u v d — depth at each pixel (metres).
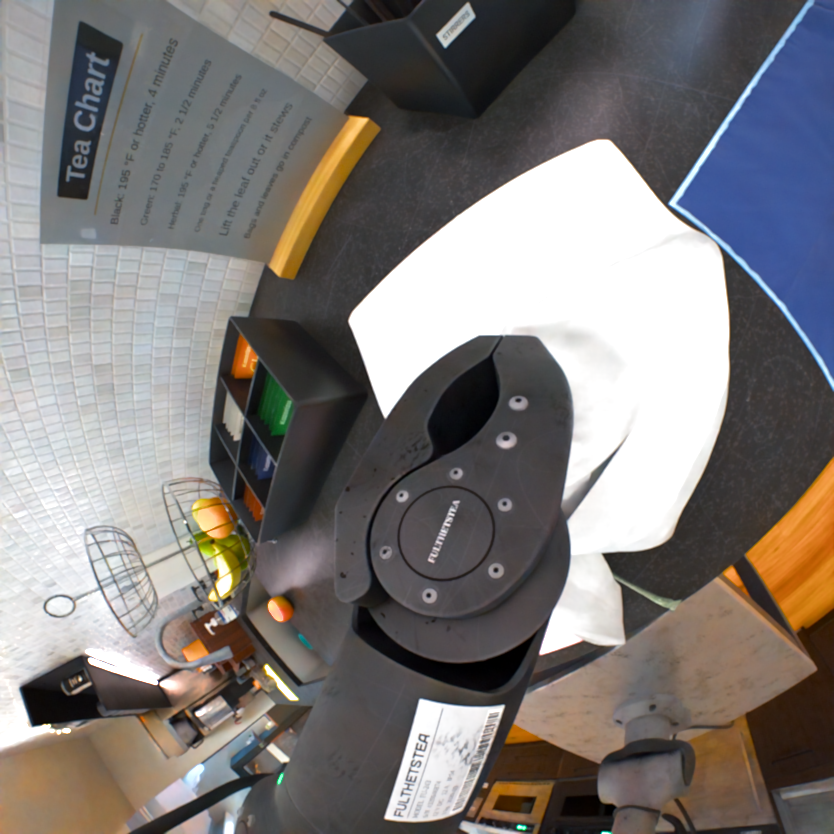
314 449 0.283
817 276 0.068
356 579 0.067
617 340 0.121
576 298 0.116
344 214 0.259
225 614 0.855
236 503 0.353
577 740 0.288
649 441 0.125
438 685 0.054
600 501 0.135
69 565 0.270
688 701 0.189
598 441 0.139
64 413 0.193
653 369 0.118
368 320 0.268
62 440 0.203
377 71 0.123
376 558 0.069
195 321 0.317
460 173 0.192
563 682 0.280
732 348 0.130
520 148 0.161
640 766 0.140
